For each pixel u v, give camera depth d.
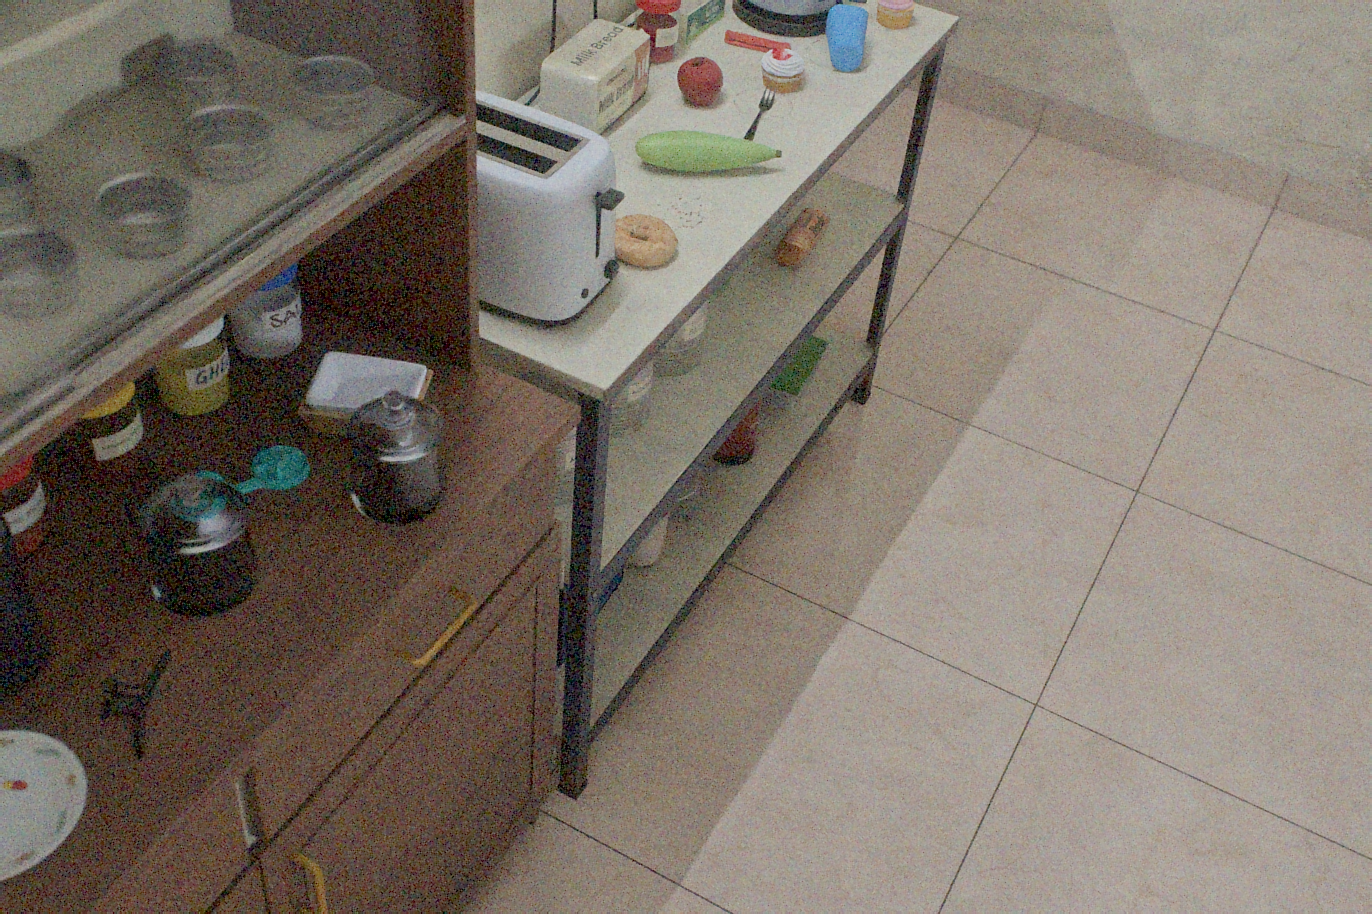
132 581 1.464
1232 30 3.540
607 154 1.761
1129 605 2.702
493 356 2.319
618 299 1.869
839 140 2.193
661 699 2.457
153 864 1.265
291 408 1.664
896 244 2.820
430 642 1.625
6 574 1.288
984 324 3.282
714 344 2.388
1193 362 3.244
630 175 2.078
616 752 2.373
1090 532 2.832
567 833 2.259
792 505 2.816
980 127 3.902
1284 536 2.869
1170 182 3.779
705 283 1.910
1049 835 2.331
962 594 2.686
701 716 2.438
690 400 2.283
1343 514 2.929
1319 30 3.449
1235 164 3.706
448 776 1.823
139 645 1.408
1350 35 3.425
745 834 2.284
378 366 1.662
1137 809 2.381
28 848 1.240
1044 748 2.452
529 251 1.740
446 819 1.873
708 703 2.459
